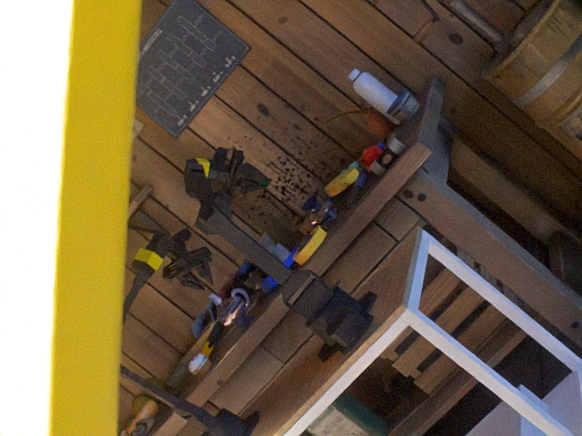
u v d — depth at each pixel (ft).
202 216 8.542
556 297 9.305
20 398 0.219
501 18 10.801
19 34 0.215
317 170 11.749
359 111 11.015
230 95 11.626
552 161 11.226
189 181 9.320
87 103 0.228
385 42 11.110
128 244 12.490
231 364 9.949
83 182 0.229
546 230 11.080
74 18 0.224
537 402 8.921
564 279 9.872
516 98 9.758
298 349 9.959
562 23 9.285
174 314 12.705
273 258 8.455
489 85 11.066
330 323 8.258
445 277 10.076
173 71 11.625
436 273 11.106
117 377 0.243
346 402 10.921
